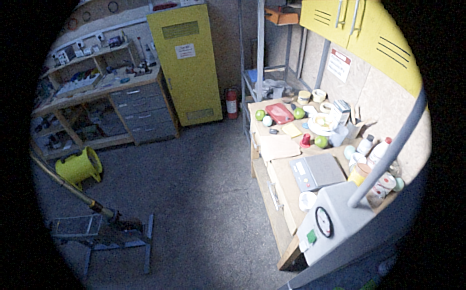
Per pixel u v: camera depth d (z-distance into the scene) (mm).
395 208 152
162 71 2131
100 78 1988
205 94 2242
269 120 1097
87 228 1152
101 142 2295
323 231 327
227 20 2119
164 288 1289
